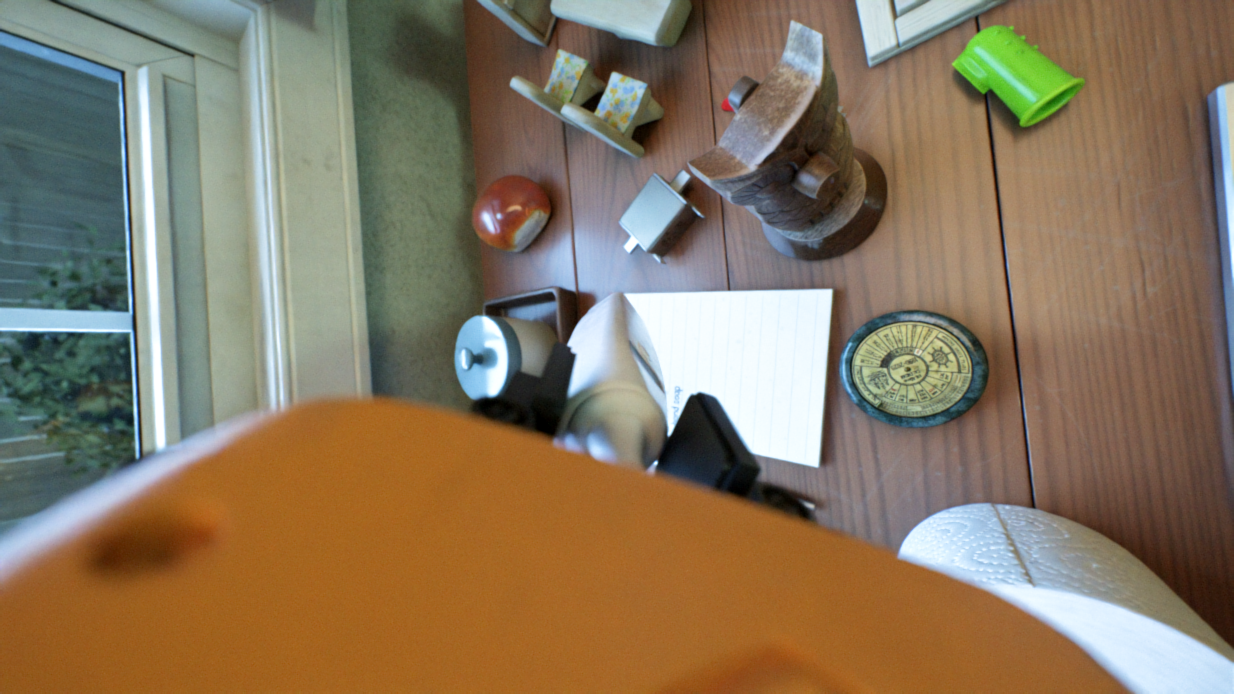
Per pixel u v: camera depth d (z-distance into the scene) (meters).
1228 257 0.186
